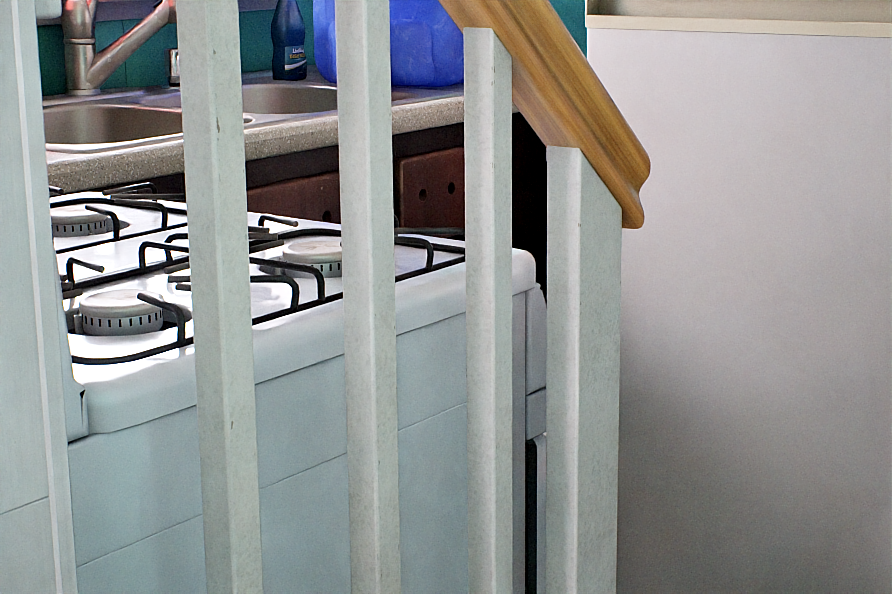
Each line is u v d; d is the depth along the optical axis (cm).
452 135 260.9
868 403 209.3
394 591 108.3
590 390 126.5
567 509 127.8
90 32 254.9
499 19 108.1
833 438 213.5
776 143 209.9
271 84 280.7
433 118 248.9
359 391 104.1
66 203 161.6
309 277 129.3
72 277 122.8
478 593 120.1
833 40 202.2
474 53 110.2
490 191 111.8
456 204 261.0
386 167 101.2
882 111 200.1
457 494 128.4
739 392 221.0
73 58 254.8
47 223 76.9
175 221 152.3
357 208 101.0
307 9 308.3
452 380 125.8
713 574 229.7
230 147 89.2
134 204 147.1
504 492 118.3
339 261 129.4
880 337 206.4
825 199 207.2
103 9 264.4
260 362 106.0
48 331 77.8
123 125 248.0
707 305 221.3
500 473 117.5
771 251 213.6
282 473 110.1
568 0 293.5
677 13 218.9
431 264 127.5
